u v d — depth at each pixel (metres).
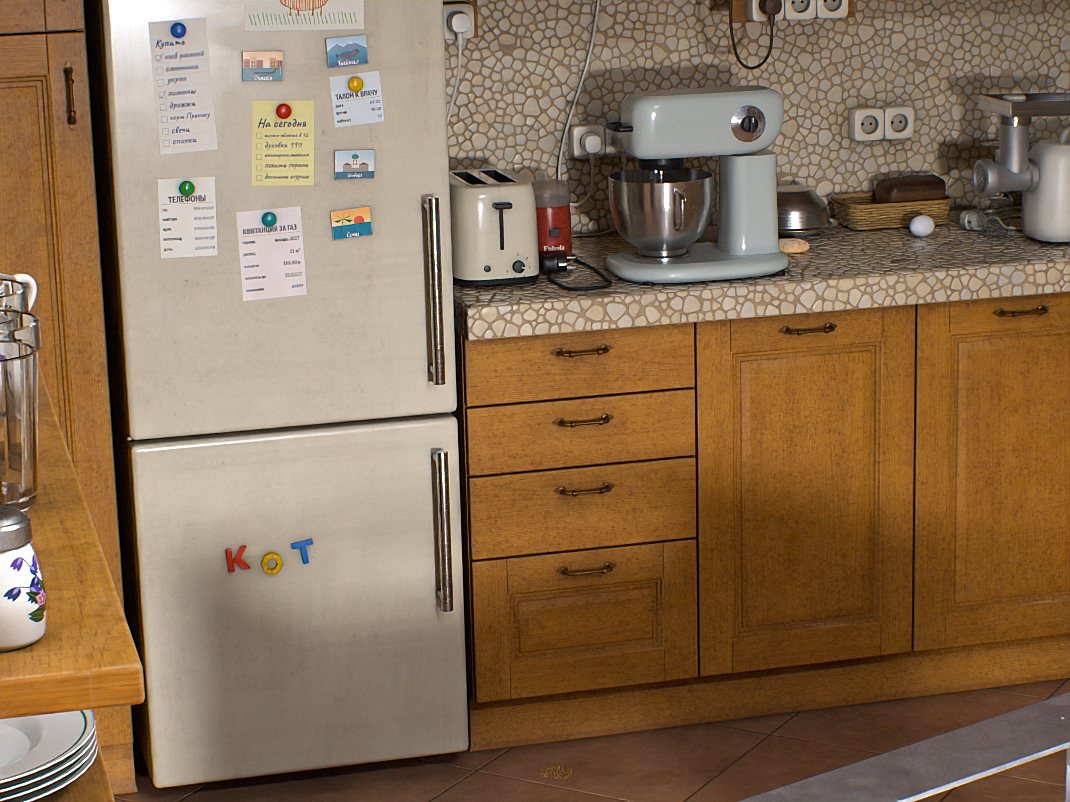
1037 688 5.166
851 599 4.995
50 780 1.741
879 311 4.869
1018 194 5.538
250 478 4.569
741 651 4.957
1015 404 4.992
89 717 1.821
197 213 4.435
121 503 4.803
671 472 4.833
